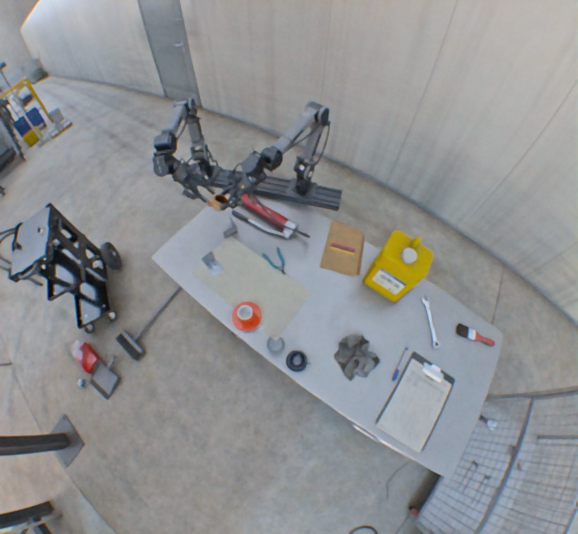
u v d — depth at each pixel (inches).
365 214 89.64
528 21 25.22
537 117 41.25
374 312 37.01
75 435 49.50
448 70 49.55
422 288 39.09
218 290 38.14
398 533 41.57
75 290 65.71
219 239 42.71
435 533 35.85
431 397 30.63
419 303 37.80
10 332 61.68
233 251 41.58
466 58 43.74
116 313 68.04
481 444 46.14
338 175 99.57
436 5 37.09
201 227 43.92
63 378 57.34
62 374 57.88
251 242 42.53
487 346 34.12
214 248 41.81
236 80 98.21
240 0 62.73
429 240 85.08
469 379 31.71
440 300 38.08
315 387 31.73
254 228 43.98
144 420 54.86
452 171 72.60
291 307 37.15
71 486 41.78
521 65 35.00
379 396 31.10
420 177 83.16
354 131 86.40
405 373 32.43
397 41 51.58
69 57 169.73
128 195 93.15
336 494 48.08
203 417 56.67
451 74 49.88
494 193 66.78
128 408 55.90
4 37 166.65
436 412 29.55
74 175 102.01
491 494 38.83
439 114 61.40
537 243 65.31
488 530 33.39
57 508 36.66
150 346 64.75
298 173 42.20
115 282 73.89
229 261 40.64
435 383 31.58
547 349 64.19
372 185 97.53
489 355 33.37
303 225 44.54
